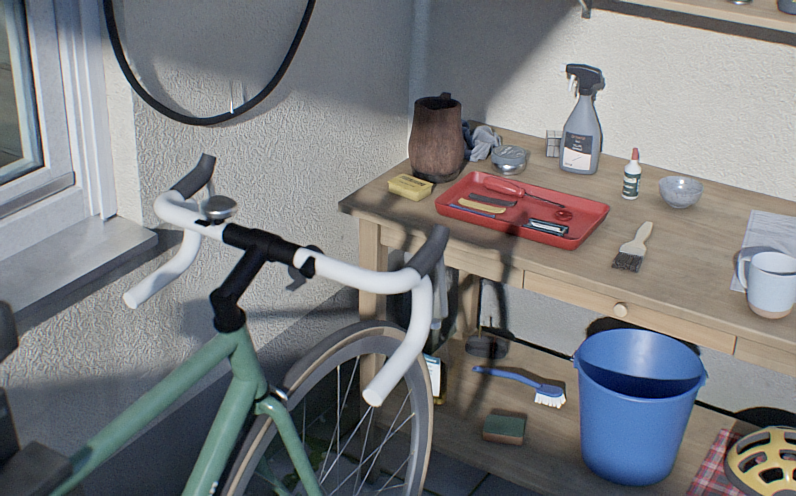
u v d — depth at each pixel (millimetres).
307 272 1467
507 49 2894
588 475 2641
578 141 2672
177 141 2340
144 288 1650
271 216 2697
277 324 2840
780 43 2521
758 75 2574
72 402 2270
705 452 2727
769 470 2649
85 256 2199
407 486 2128
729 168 2693
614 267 2308
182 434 2616
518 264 2343
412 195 2553
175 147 2339
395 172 2691
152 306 2407
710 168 2719
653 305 2208
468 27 2931
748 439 2635
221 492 1585
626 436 2531
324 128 2795
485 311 3244
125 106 2212
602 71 2776
